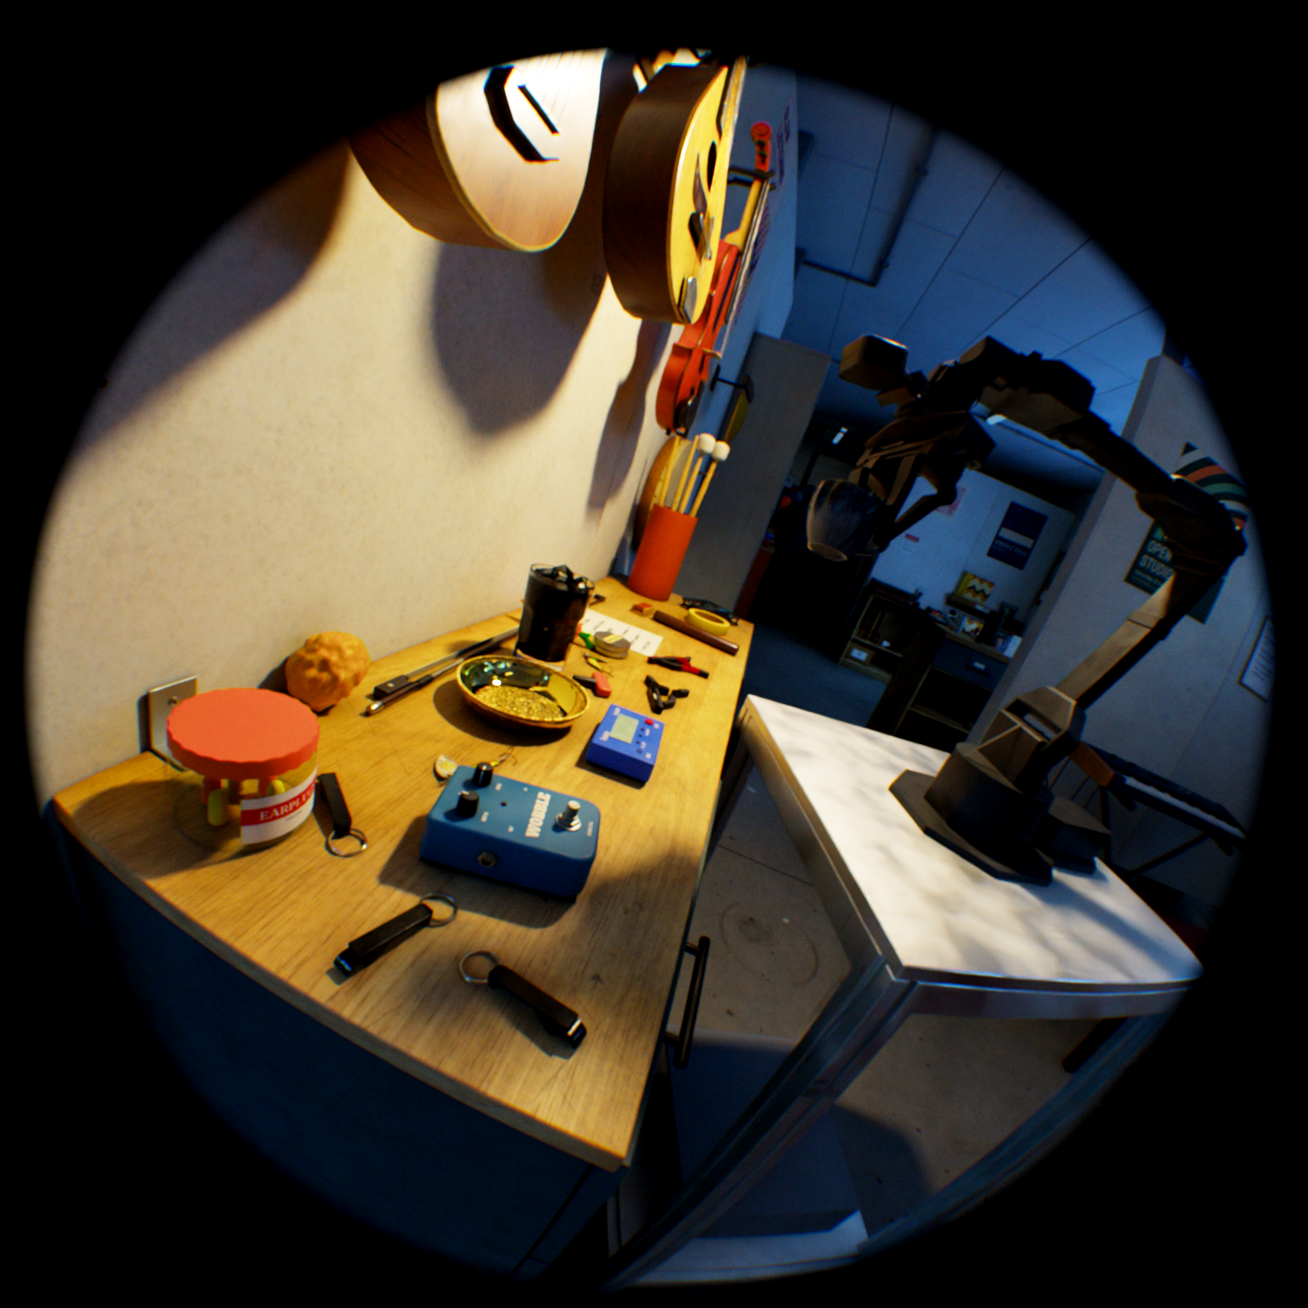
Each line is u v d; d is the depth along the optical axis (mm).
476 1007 286
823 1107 443
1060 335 2407
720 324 1026
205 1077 345
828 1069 418
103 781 314
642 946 366
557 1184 263
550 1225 293
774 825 2265
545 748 558
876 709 3802
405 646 661
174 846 299
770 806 2402
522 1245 302
